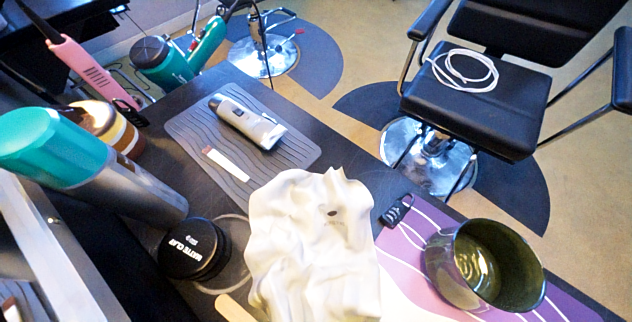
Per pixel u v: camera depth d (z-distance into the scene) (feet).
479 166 4.452
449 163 4.352
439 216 1.110
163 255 0.858
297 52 6.093
